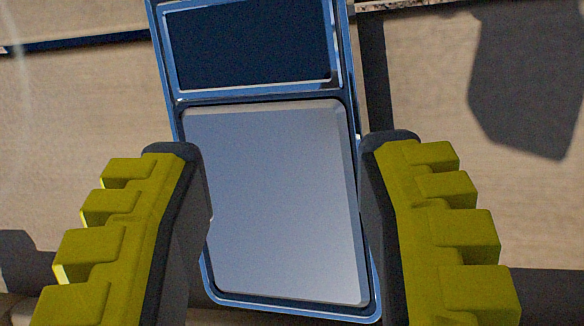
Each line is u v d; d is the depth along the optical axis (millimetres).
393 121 179
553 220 167
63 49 239
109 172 126
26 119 253
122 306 97
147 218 115
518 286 177
